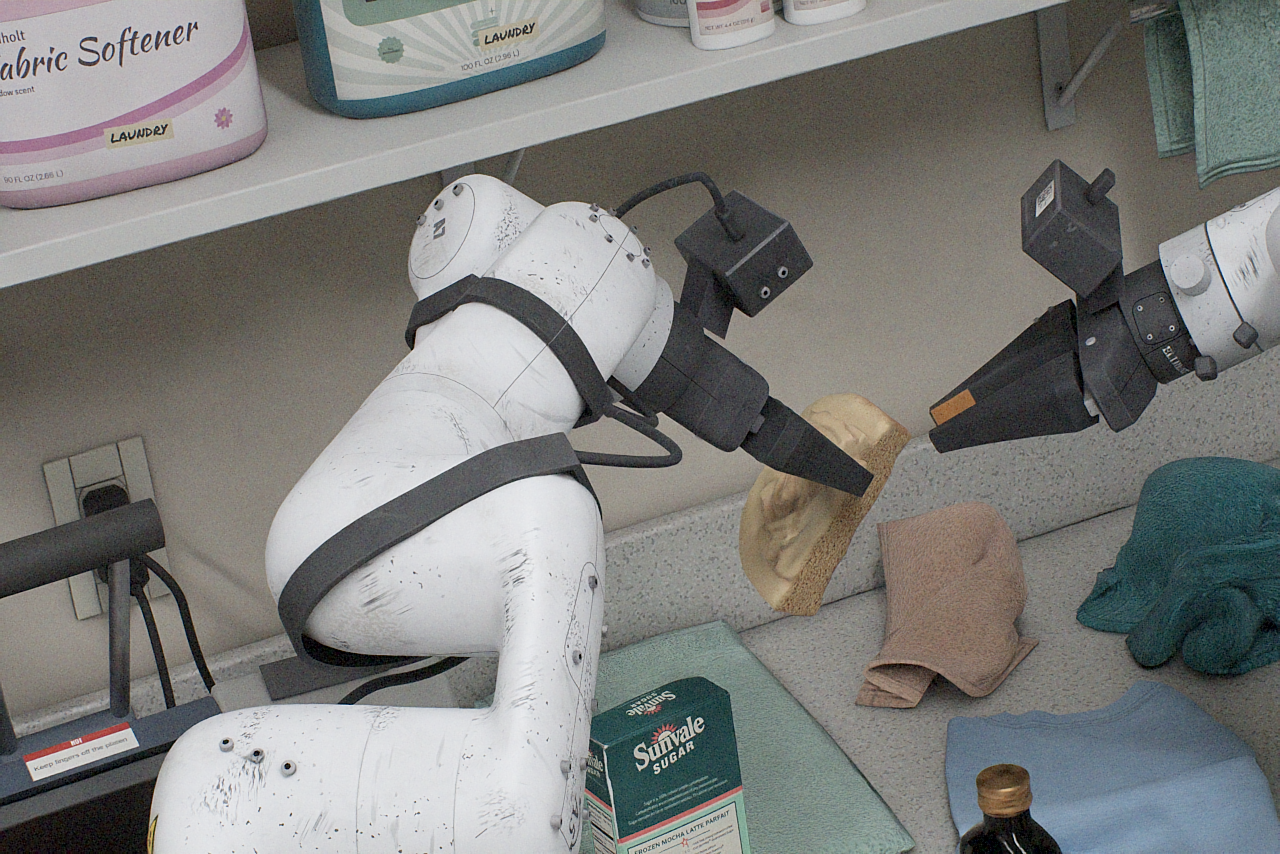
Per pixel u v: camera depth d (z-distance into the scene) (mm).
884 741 2165
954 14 1956
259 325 2161
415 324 1621
